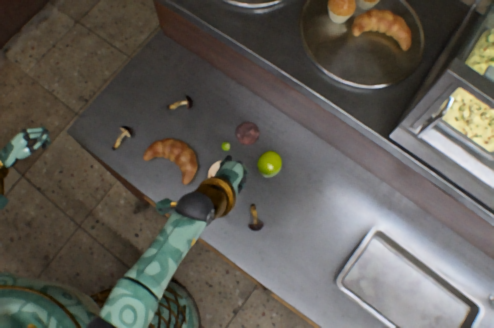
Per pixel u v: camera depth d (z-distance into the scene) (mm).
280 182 1002
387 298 916
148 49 1111
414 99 799
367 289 923
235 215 976
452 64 577
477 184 754
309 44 903
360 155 971
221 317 1747
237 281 1795
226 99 1067
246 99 1067
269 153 968
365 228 969
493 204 771
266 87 997
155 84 1079
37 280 696
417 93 817
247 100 1066
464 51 788
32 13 2182
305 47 893
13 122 2013
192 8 939
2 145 1975
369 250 950
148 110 1056
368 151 928
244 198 989
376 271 935
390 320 904
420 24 919
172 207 652
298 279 933
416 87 883
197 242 1844
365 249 950
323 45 903
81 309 673
